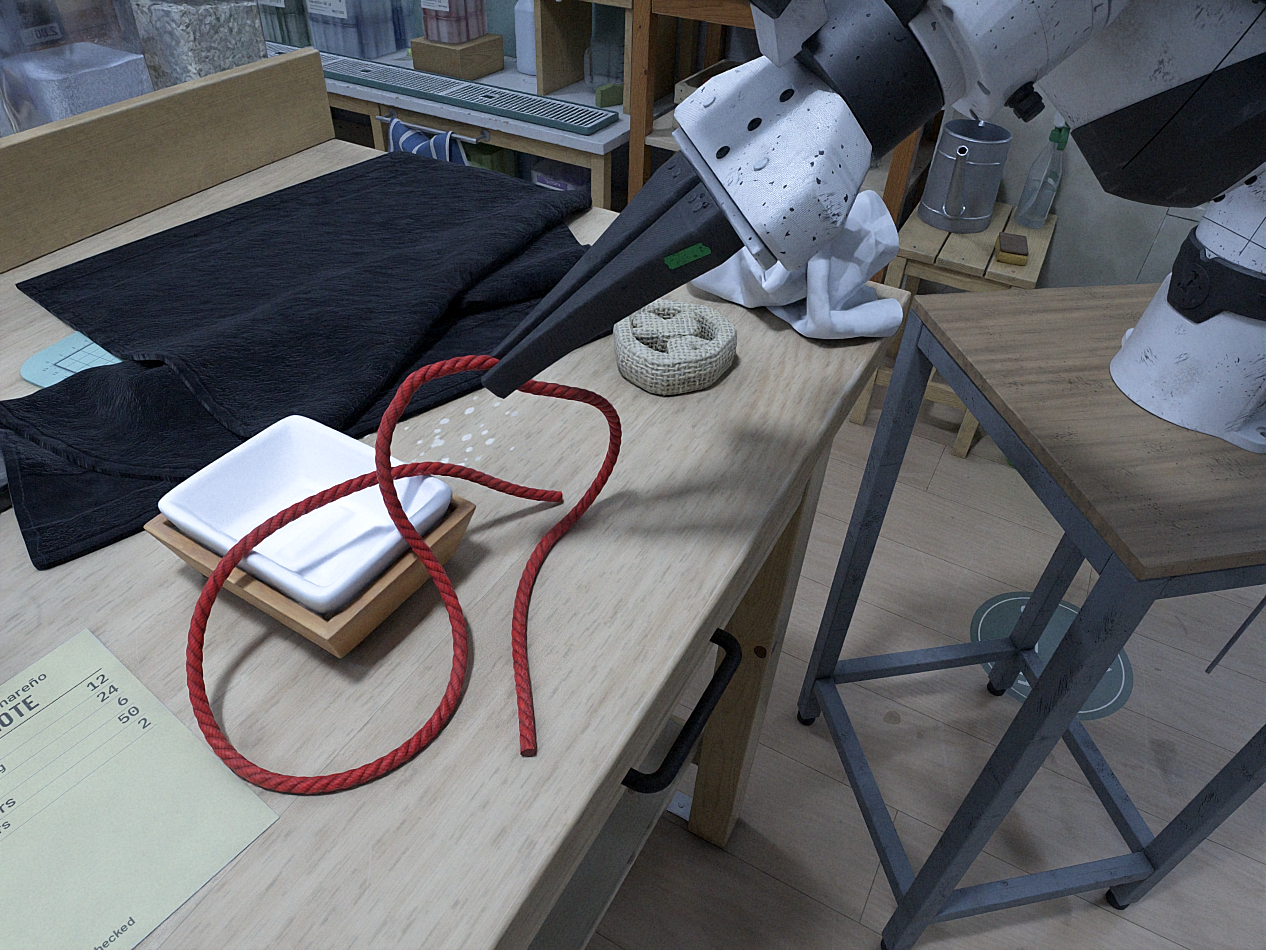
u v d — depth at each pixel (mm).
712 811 1145
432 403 518
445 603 373
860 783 1137
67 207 664
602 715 358
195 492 390
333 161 832
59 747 335
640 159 2150
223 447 473
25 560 413
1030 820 1242
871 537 1069
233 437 480
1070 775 1301
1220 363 671
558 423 514
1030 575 1631
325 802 323
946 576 1621
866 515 1039
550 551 431
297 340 534
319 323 544
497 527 443
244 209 729
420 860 308
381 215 726
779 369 569
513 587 412
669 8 1896
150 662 369
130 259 652
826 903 1141
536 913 319
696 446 502
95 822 312
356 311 555
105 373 503
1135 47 321
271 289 616
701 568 426
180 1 797
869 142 290
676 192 325
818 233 276
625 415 523
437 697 362
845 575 1115
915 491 1811
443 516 397
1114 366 763
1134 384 730
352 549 391
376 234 697
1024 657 1310
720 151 304
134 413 479
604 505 459
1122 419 710
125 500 443
